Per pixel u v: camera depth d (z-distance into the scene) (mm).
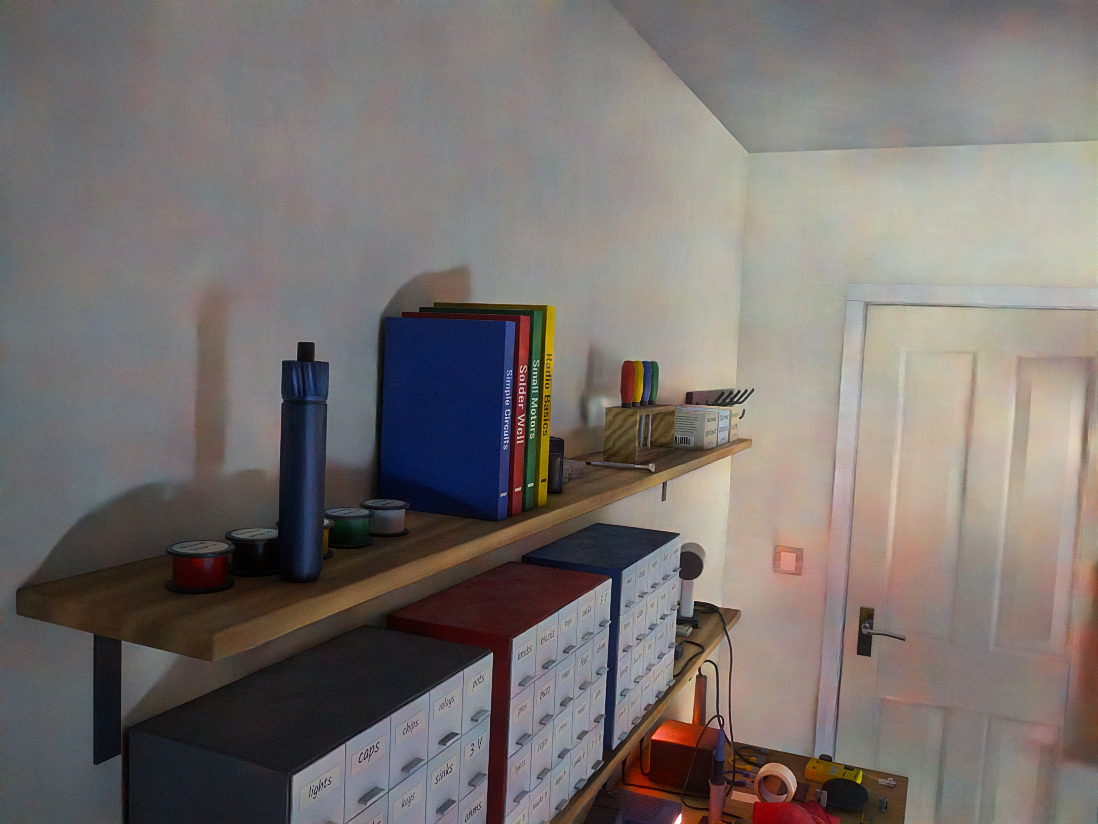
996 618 2615
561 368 1568
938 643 2671
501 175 1314
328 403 981
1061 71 1900
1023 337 2546
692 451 1840
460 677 918
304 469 702
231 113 820
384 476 1057
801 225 2773
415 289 1125
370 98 1011
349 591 716
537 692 1104
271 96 866
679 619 2092
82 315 693
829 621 2777
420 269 1132
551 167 1472
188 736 734
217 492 838
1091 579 2503
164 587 680
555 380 1548
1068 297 2483
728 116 2405
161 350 766
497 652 1035
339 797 738
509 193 1341
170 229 766
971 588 2628
